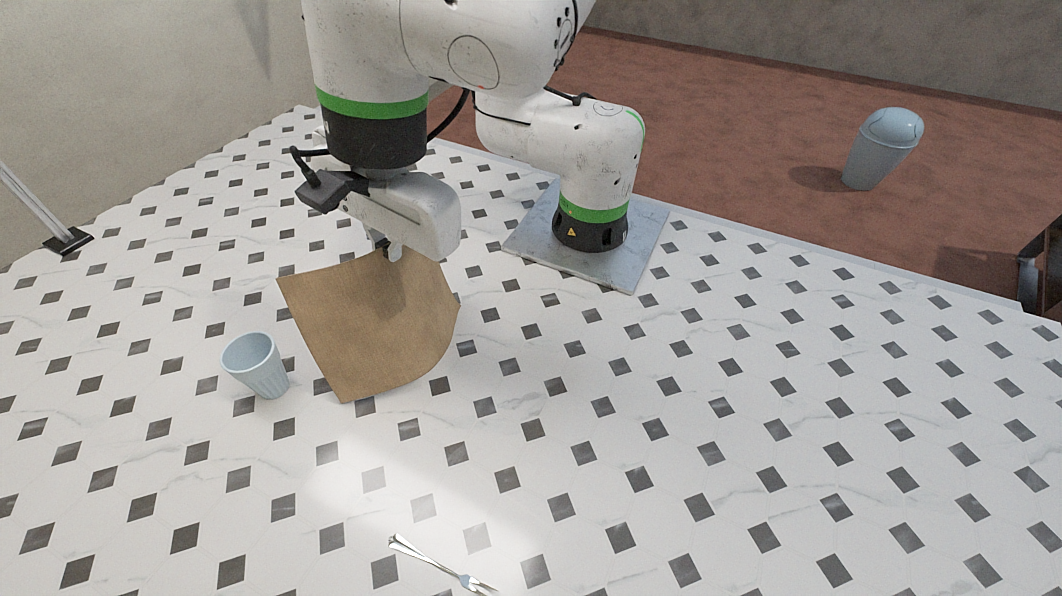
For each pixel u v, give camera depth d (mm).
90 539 547
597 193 790
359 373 638
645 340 756
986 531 566
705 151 2492
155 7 1548
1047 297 1572
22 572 524
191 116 1768
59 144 1448
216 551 541
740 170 2371
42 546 542
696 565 537
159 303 797
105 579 520
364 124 411
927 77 3045
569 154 758
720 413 669
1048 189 2290
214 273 847
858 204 2186
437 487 593
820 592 521
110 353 726
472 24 315
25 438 630
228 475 600
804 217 2114
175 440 631
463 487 594
